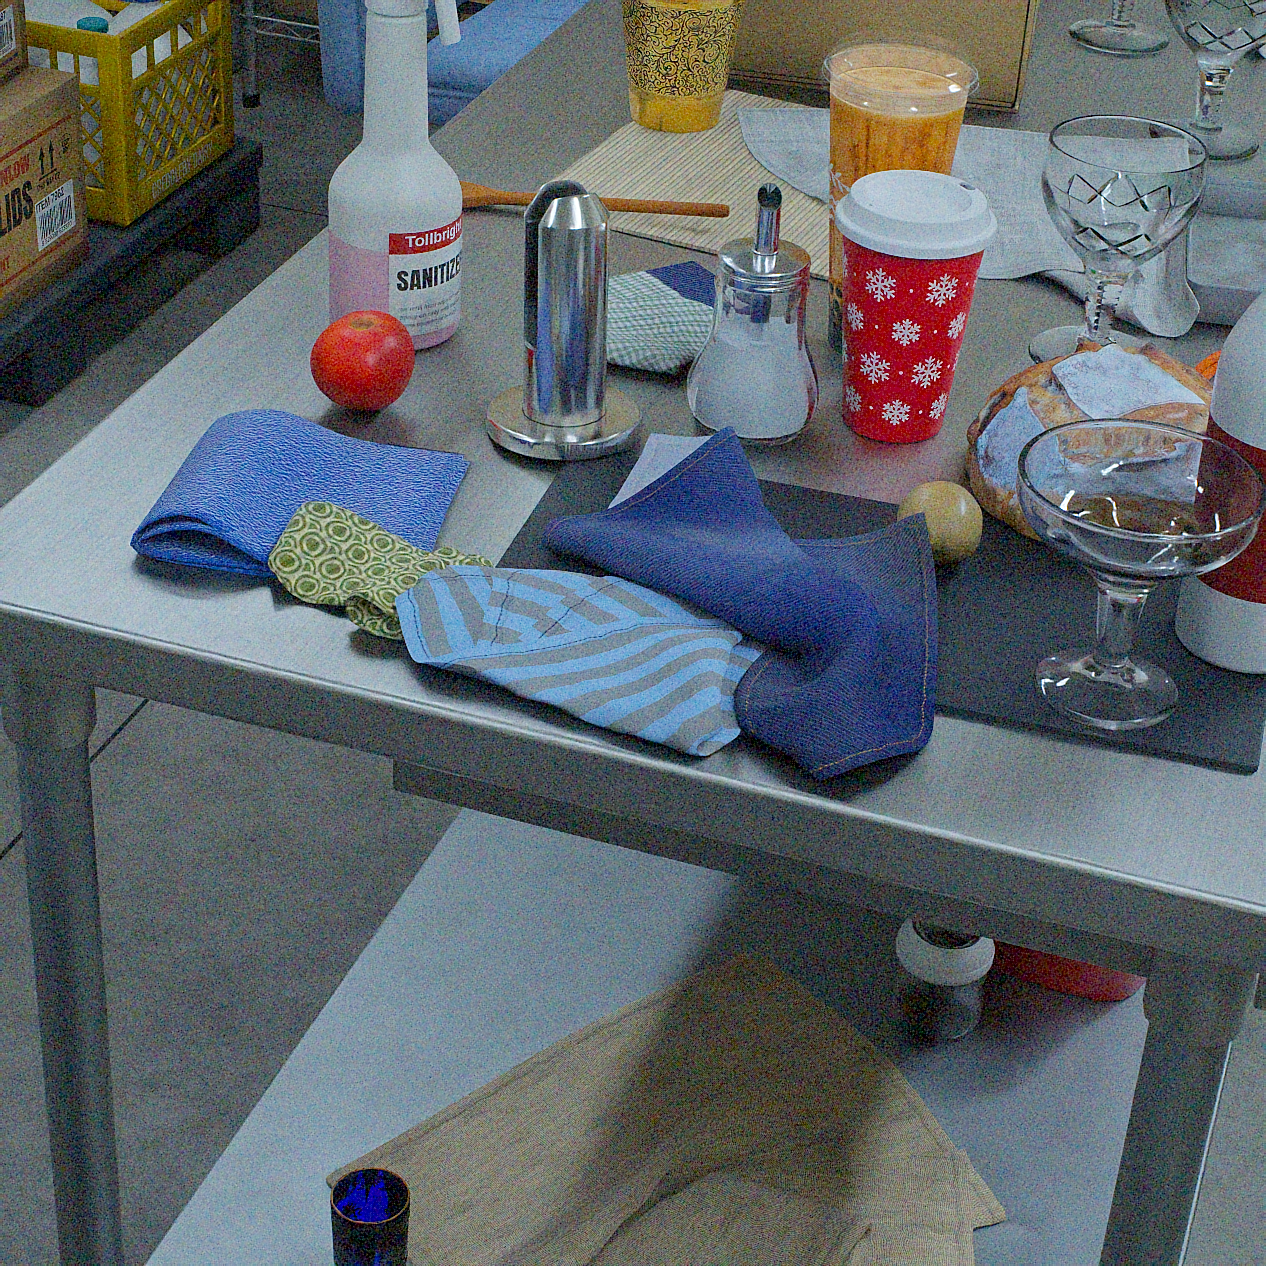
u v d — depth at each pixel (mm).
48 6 3747
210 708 1370
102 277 3558
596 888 2255
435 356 1661
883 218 1514
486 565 1415
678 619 1381
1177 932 1241
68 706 1452
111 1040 2435
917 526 1442
